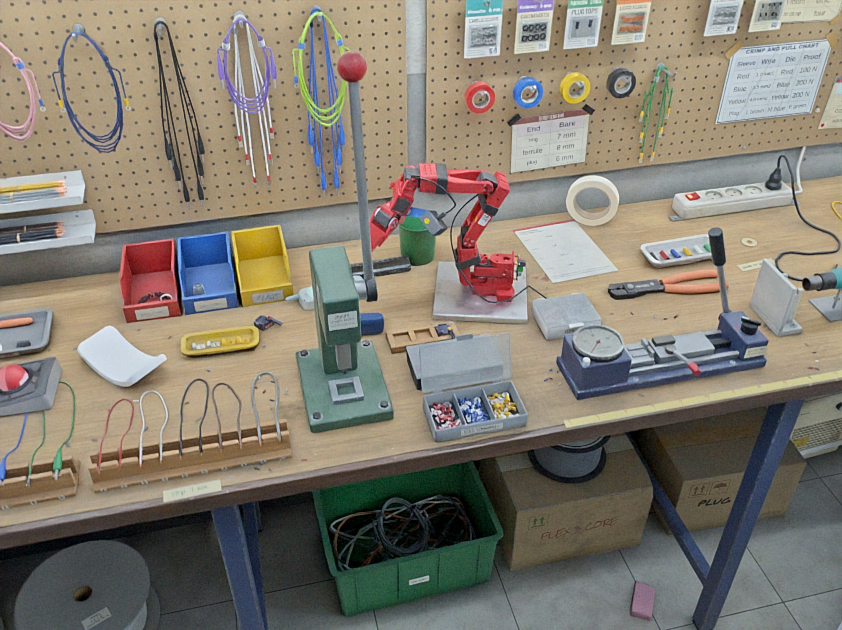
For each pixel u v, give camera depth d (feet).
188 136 5.061
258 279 5.493
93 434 4.401
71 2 4.501
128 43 4.700
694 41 5.553
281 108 5.148
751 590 6.779
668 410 4.538
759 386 4.681
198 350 4.862
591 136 5.813
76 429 4.431
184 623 6.553
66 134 4.928
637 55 5.515
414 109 5.411
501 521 6.983
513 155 5.747
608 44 5.416
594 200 6.210
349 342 4.210
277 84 5.050
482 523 6.820
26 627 6.062
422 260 5.610
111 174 5.145
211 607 6.664
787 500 7.218
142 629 6.483
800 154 6.380
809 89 6.006
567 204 5.991
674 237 5.915
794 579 6.860
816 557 7.029
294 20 4.842
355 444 4.341
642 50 5.501
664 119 5.873
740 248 5.802
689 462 6.922
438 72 5.252
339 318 4.097
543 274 5.557
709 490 6.907
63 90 4.635
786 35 5.695
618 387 4.613
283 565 6.976
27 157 4.956
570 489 6.616
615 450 6.939
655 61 5.574
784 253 5.721
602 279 5.510
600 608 6.651
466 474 7.095
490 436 4.385
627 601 6.701
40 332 5.067
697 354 4.733
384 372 4.785
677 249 5.769
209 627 6.525
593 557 7.033
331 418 4.391
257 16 4.779
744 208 6.164
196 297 5.153
